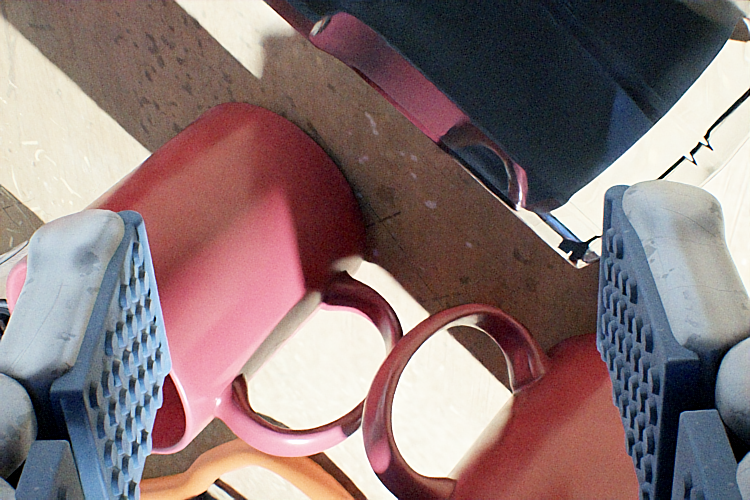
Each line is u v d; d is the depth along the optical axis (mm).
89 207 428
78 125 537
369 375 519
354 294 455
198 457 644
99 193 560
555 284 421
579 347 417
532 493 369
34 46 520
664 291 138
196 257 409
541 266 420
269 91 449
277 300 428
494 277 437
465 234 432
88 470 137
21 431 126
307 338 530
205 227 415
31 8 505
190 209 417
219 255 413
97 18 483
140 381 154
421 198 435
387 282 474
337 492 571
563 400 396
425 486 381
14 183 601
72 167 560
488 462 386
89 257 148
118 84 501
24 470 122
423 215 439
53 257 150
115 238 152
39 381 132
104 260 149
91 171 553
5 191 609
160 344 166
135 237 156
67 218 157
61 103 534
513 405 409
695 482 119
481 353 466
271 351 438
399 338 448
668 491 139
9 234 636
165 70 477
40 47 518
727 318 134
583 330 426
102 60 498
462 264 443
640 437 142
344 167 449
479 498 373
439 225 438
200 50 458
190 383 403
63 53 511
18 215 618
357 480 577
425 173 426
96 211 157
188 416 408
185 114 487
